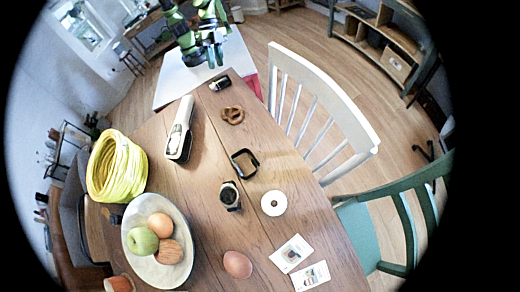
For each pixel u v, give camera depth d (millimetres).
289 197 335
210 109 521
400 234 497
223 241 333
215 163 432
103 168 461
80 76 1540
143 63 2609
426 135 637
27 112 792
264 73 1499
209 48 430
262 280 261
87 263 532
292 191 339
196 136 491
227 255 281
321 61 1355
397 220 563
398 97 900
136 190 428
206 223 366
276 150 394
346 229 437
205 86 580
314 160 1014
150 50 2230
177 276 271
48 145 1036
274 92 547
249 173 391
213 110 515
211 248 332
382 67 971
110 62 1898
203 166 439
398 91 917
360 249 369
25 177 594
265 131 426
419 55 510
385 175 752
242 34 1962
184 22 579
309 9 1896
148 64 2304
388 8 577
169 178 457
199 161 450
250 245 312
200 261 322
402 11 371
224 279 285
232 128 463
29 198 559
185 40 659
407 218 198
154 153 519
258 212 342
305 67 316
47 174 937
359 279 172
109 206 490
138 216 378
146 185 473
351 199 482
